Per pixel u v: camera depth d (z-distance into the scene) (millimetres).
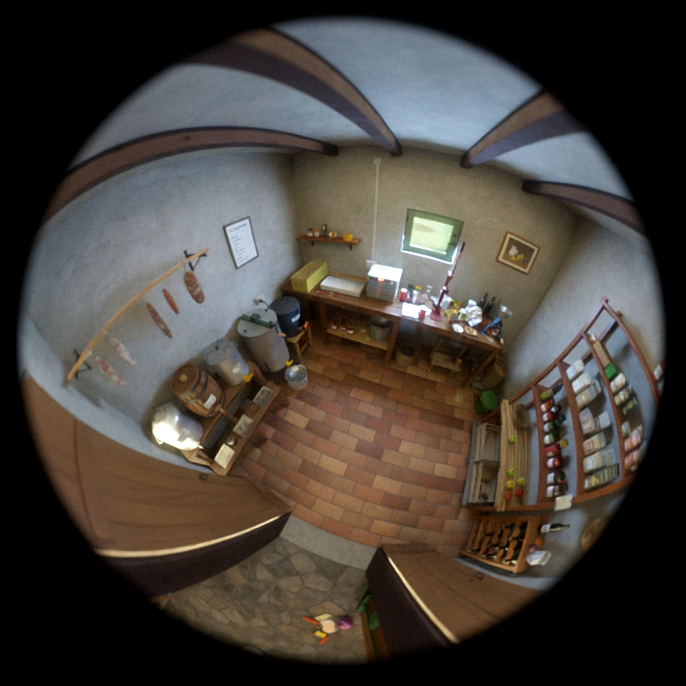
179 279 992
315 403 2093
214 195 952
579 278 701
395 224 1667
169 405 937
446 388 2159
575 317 784
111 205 293
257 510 824
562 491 324
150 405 907
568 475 401
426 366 2414
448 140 629
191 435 996
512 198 904
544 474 545
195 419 1145
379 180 1383
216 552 306
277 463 1599
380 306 1910
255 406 1644
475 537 854
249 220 1372
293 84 150
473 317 1657
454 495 1262
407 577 420
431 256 1788
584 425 392
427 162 1073
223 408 1312
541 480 527
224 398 1346
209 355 1249
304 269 2184
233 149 764
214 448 1627
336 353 2608
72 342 280
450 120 360
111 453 219
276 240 1841
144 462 365
